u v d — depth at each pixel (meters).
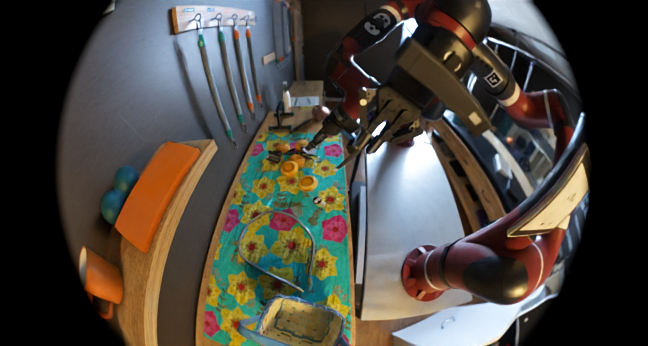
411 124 0.231
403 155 0.784
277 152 0.722
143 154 0.210
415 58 0.091
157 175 0.167
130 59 0.102
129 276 0.065
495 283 0.100
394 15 0.312
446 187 0.634
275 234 0.491
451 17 0.086
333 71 0.382
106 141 0.098
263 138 0.853
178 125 0.324
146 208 0.130
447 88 0.098
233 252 0.432
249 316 0.294
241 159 0.747
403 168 0.718
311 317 0.310
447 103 0.109
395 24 0.334
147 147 0.221
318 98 1.421
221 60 0.461
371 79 0.387
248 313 0.301
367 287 0.379
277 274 0.400
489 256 0.146
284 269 0.412
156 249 0.113
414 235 0.488
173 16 0.154
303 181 0.608
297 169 0.654
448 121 1.657
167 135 0.286
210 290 0.326
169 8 0.125
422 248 0.437
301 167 0.699
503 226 0.145
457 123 1.583
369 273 0.410
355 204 1.316
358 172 1.858
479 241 0.195
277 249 0.456
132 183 0.143
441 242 0.455
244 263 0.412
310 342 0.237
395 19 0.319
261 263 0.419
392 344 0.622
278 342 0.137
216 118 0.512
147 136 0.217
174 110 0.298
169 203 0.162
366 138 0.259
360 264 0.887
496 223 0.171
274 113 1.006
